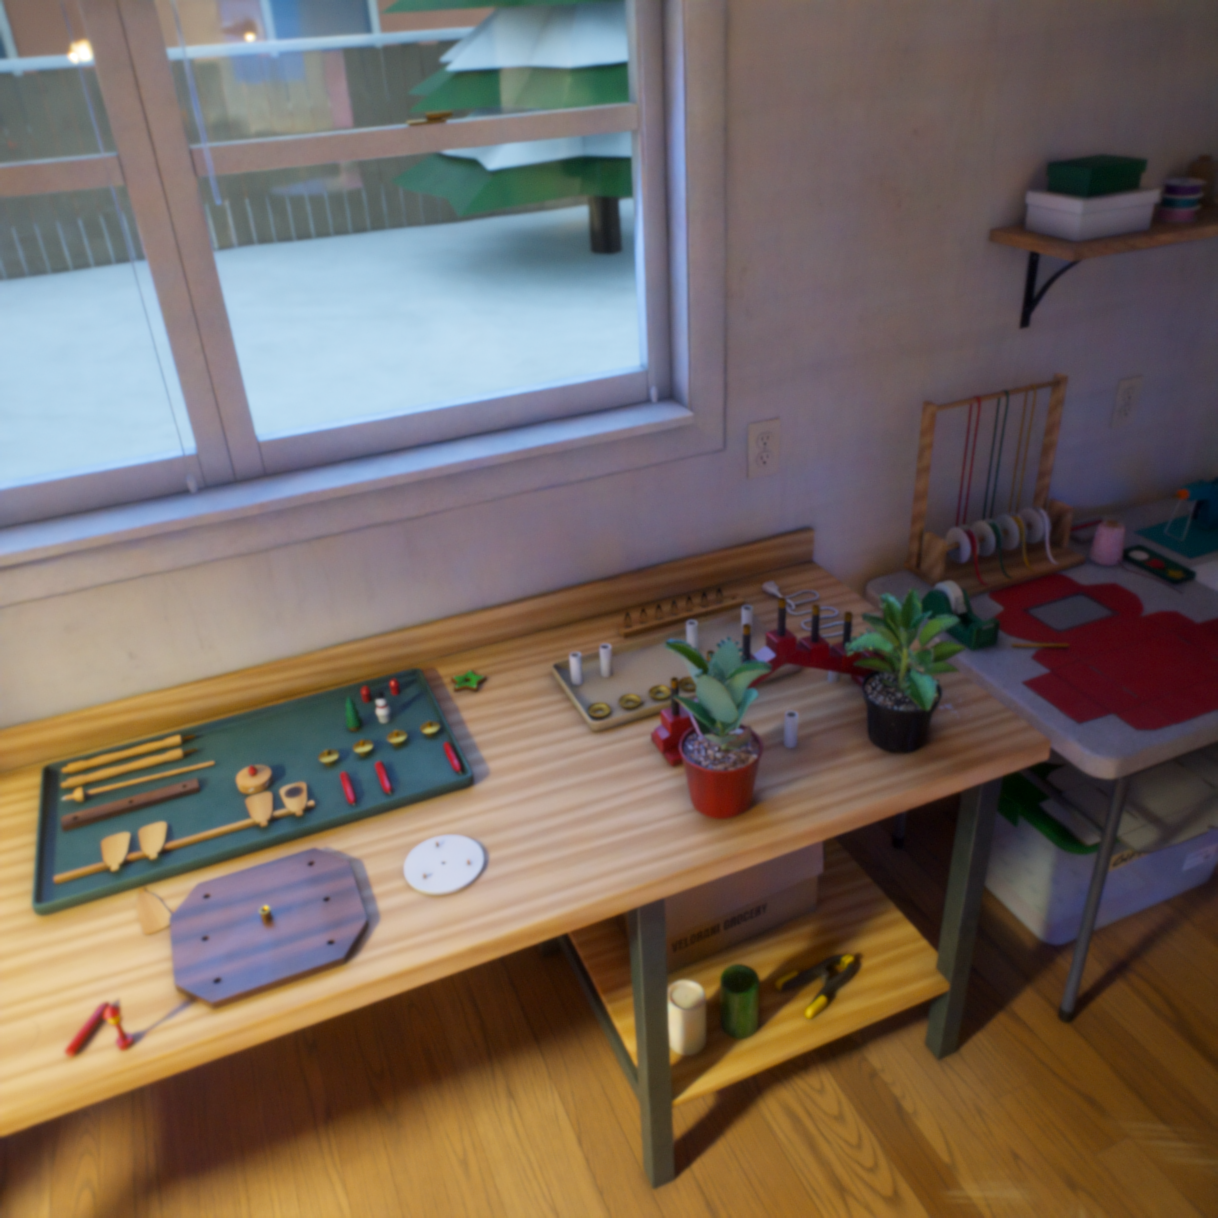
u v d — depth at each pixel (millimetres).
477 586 1940
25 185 1457
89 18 1401
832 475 2151
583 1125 1991
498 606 1956
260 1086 2099
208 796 1625
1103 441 2418
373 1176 1926
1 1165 1982
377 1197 1892
